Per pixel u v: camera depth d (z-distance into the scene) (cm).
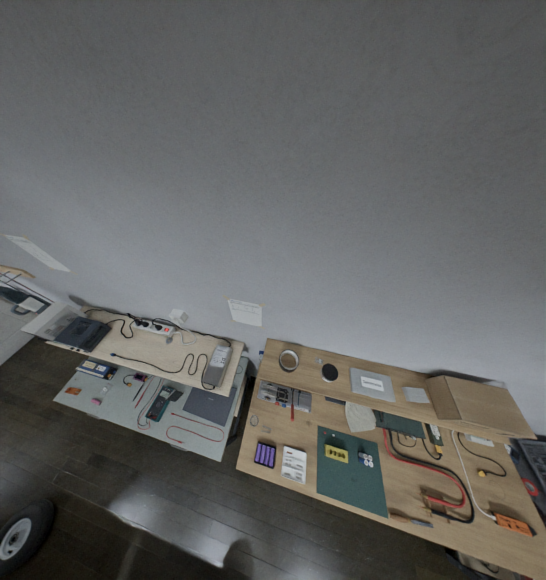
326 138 24.3
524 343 47.4
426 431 99.6
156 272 65.1
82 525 130.9
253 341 101.1
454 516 80.1
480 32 16.0
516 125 19.6
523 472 108.0
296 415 105.6
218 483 143.3
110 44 22.2
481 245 30.4
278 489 140.5
